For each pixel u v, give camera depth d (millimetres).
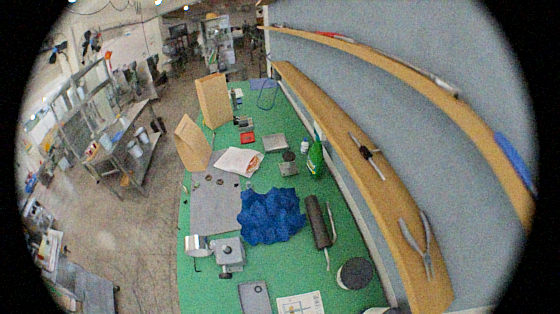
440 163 213
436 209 226
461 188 163
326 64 564
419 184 275
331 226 619
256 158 846
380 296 404
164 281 1045
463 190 158
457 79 131
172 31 5137
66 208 1314
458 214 166
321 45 550
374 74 344
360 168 363
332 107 554
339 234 604
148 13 3394
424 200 261
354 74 424
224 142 1008
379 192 316
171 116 2998
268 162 881
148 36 4714
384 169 357
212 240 566
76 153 1284
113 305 586
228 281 493
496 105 65
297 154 913
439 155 214
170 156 2161
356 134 449
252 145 977
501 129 65
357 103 453
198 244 496
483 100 90
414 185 290
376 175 347
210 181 802
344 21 364
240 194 748
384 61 185
